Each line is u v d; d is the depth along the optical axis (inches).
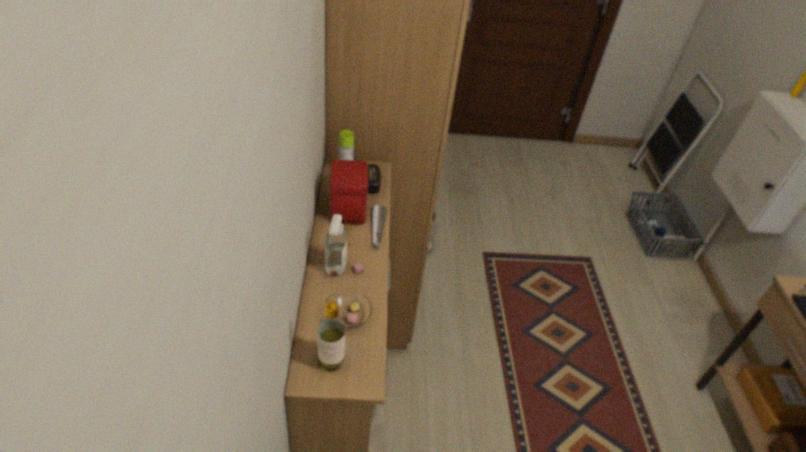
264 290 37.69
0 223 10.15
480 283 125.31
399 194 84.08
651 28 145.80
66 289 12.56
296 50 45.01
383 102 73.49
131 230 15.81
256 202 33.07
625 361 113.00
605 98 159.78
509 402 104.18
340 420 54.63
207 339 24.43
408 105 73.77
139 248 16.45
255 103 30.99
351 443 57.85
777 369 97.88
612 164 163.04
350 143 71.32
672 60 151.78
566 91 157.83
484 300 121.83
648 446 100.13
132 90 15.27
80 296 13.20
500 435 99.57
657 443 100.69
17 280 10.76
